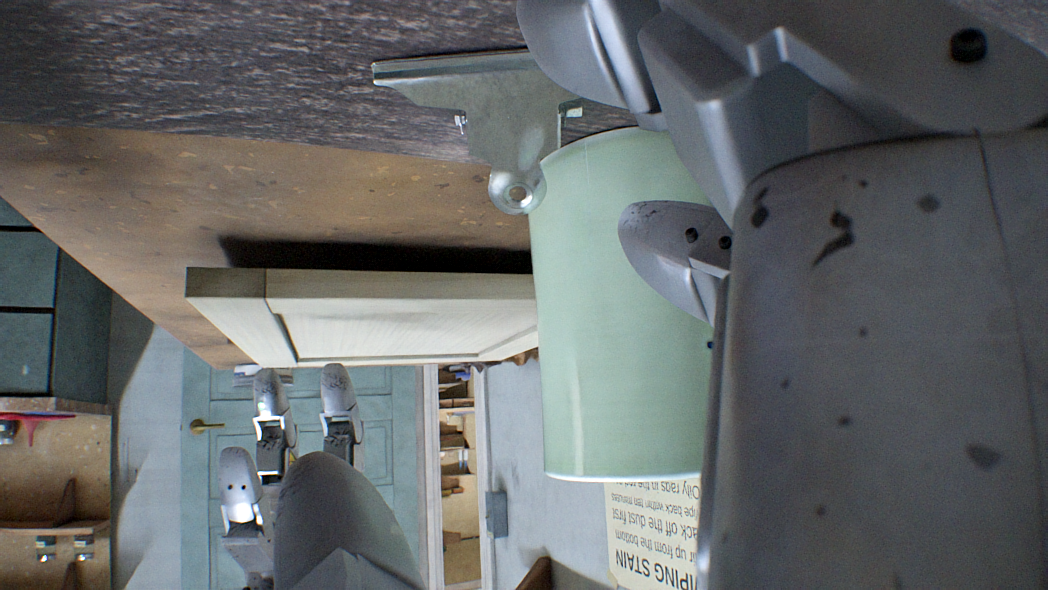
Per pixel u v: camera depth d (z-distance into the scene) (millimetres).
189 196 291
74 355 1812
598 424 232
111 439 2150
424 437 2624
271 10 160
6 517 1927
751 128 58
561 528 1180
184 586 2091
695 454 220
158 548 2180
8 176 243
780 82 56
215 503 2196
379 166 275
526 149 210
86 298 1927
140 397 2257
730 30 55
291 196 303
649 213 136
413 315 483
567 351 248
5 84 171
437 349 734
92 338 1995
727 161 61
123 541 2131
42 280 1653
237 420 2287
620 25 86
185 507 2148
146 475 2213
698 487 778
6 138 210
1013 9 169
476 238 398
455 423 8404
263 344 547
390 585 84
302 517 89
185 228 336
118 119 205
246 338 505
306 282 367
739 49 55
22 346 1598
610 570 989
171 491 2241
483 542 1608
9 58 159
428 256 434
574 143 253
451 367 7869
